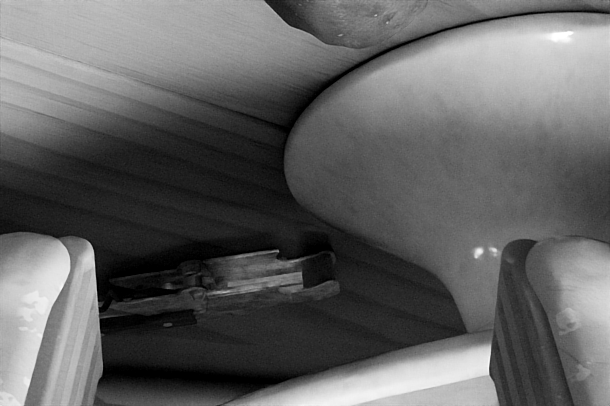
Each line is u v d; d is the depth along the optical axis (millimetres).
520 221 370
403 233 390
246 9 339
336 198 397
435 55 354
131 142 391
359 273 491
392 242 399
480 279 374
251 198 430
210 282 471
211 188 422
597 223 375
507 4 349
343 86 367
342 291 504
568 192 369
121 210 428
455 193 371
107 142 390
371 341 554
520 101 357
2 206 418
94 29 340
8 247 125
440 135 364
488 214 371
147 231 444
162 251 458
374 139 371
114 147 393
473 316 377
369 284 501
